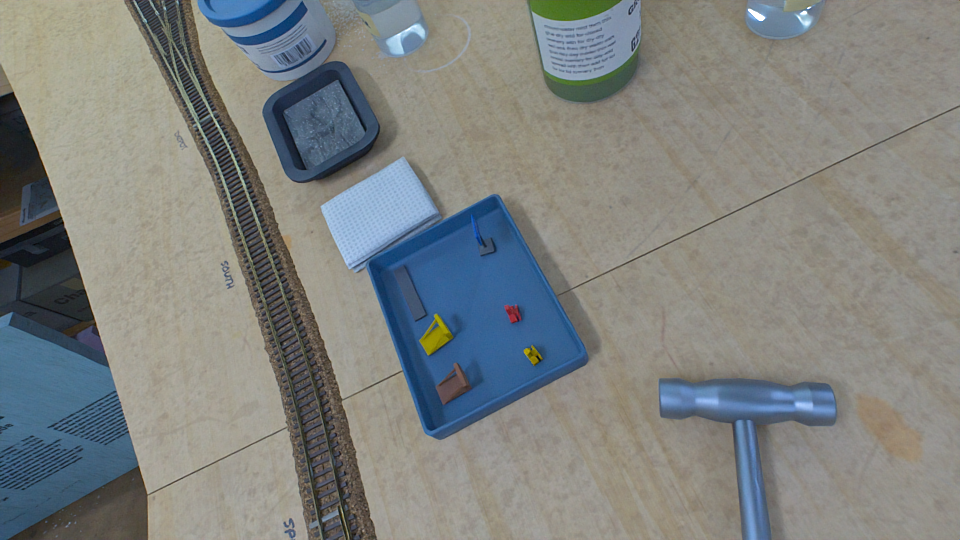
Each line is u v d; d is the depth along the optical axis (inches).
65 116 25.94
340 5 24.32
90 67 27.23
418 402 14.53
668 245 15.51
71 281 64.69
